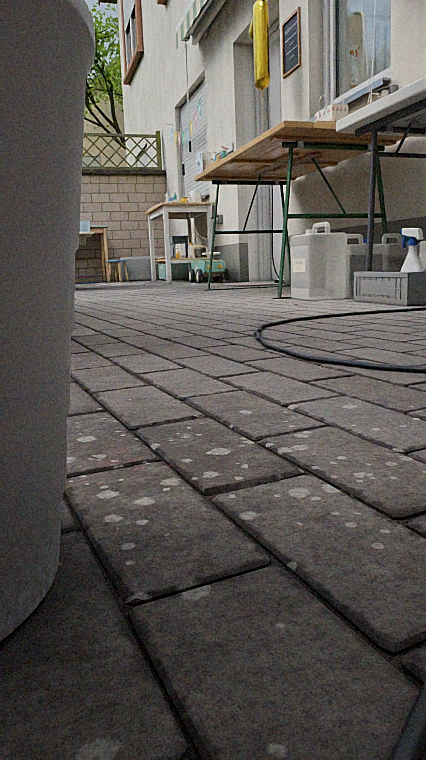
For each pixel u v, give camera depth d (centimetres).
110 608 27.4
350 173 312.4
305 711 20.5
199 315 187.6
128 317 191.7
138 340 129.1
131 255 769.5
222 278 529.6
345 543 33.0
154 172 753.9
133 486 42.8
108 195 745.5
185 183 694.1
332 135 247.3
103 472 46.0
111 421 61.4
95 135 736.0
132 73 923.3
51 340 24.1
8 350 21.3
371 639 24.8
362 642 24.2
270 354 102.0
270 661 23.3
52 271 23.6
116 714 20.7
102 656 23.9
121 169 754.1
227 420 60.1
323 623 25.6
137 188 755.0
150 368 92.6
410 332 125.5
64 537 34.9
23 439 23.1
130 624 26.7
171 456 49.2
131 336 137.5
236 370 87.9
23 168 20.4
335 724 19.9
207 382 79.9
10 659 23.9
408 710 20.3
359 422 57.4
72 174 24.4
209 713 20.6
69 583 29.7
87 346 122.0
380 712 20.3
